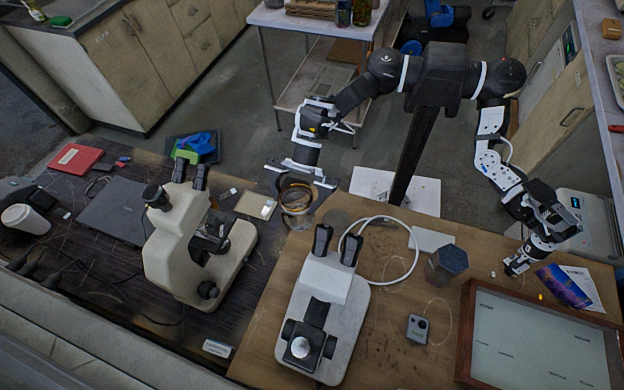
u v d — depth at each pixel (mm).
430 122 902
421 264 838
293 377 706
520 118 2061
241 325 871
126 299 932
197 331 870
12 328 519
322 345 528
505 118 724
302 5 1530
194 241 827
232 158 2242
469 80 742
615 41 1280
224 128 2431
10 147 2467
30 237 1088
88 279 982
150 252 671
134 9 1955
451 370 693
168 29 2252
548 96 1552
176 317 896
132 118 2205
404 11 2755
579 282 780
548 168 1465
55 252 1046
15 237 1065
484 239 868
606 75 1161
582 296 760
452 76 723
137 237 1031
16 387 430
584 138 1274
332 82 2188
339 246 877
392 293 799
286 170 640
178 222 652
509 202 740
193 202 680
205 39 2656
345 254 552
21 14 1813
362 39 1474
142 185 1160
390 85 805
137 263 1003
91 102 2236
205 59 2727
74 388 426
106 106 2200
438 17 2587
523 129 1749
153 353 482
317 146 588
